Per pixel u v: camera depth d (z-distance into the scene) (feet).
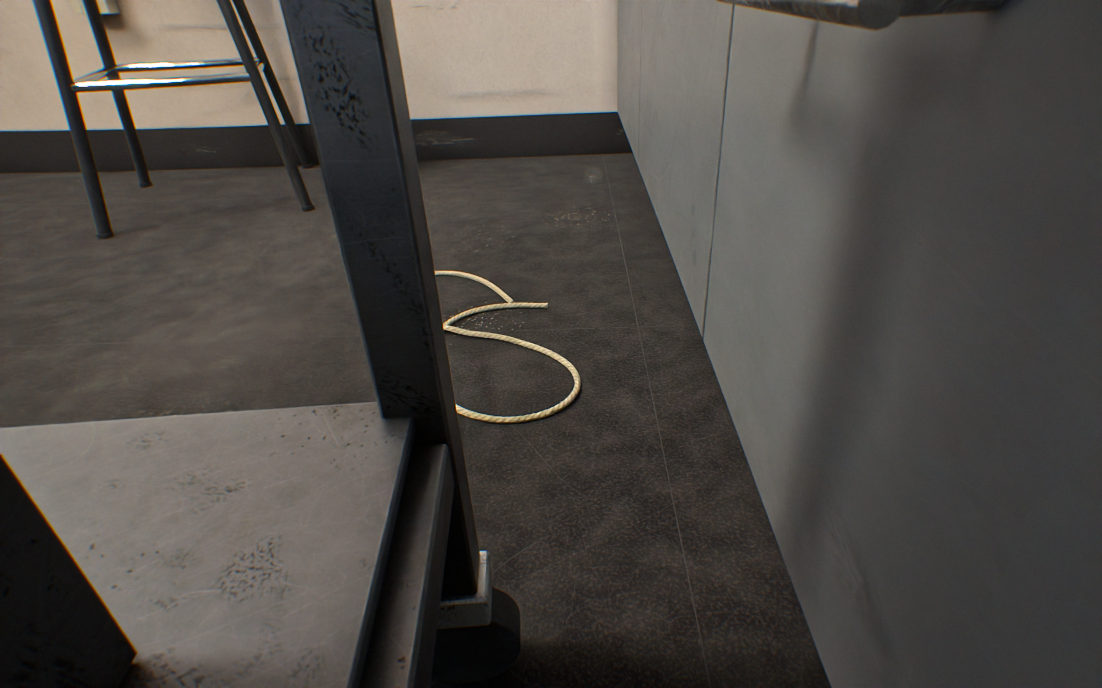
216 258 3.394
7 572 0.467
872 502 0.780
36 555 0.492
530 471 1.850
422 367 0.870
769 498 1.210
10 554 0.470
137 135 4.484
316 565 0.688
